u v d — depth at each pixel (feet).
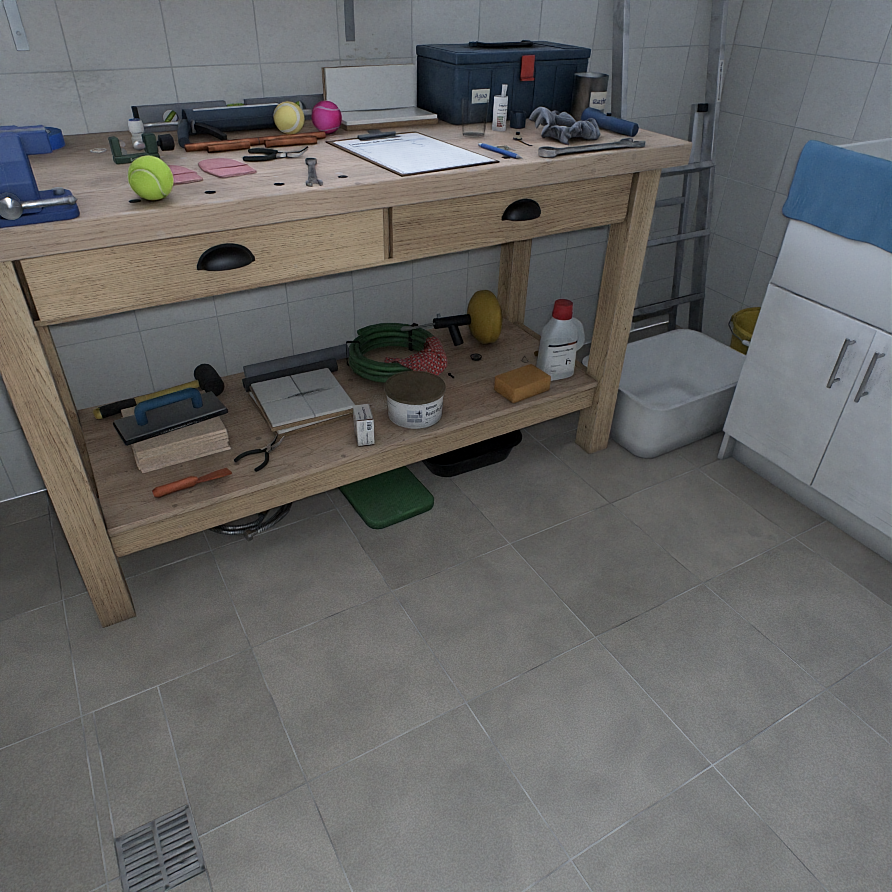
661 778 4.086
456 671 4.666
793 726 4.386
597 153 4.766
